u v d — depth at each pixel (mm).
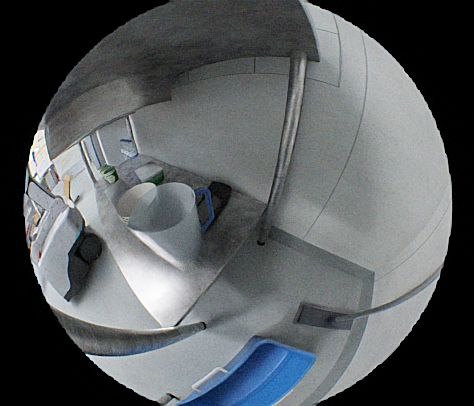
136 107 256
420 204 121
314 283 491
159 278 289
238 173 546
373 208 285
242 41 121
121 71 106
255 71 250
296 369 138
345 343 209
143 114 646
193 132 533
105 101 151
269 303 445
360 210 324
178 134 592
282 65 204
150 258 328
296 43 93
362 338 147
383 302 191
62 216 228
